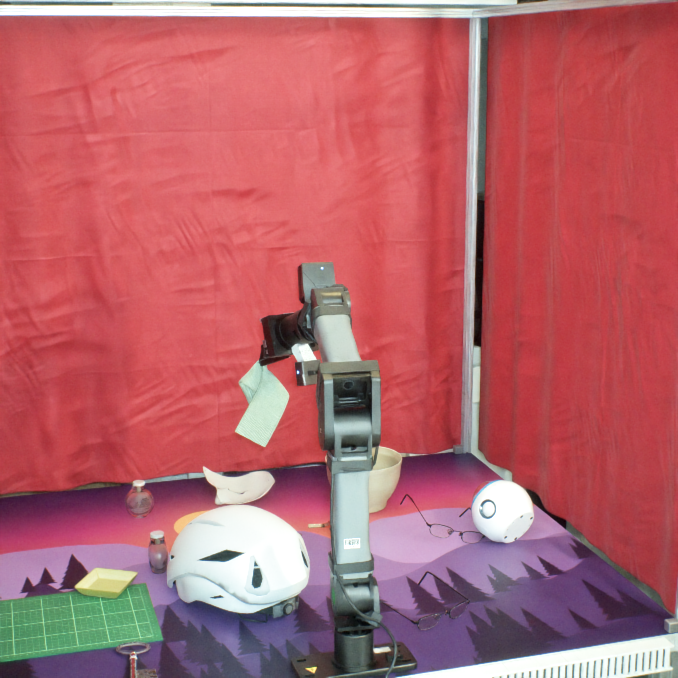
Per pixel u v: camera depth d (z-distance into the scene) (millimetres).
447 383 2794
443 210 2692
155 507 2472
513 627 1944
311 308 1946
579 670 1849
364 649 1786
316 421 2722
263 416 2144
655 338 2006
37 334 2482
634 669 1876
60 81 2401
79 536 2322
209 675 1795
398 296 2715
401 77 2593
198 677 1789
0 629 1936
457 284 2746
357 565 1772
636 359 2067
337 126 2573
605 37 2107
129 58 2426
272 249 2597
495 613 1994
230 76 2484
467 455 2790
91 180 2454
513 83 2493
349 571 1771
